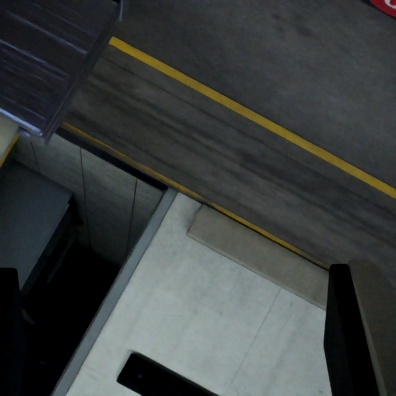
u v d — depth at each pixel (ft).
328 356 0.339
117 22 1.036
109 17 0.999
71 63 0.983
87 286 26.172
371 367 0.289
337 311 0.317
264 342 13.829
